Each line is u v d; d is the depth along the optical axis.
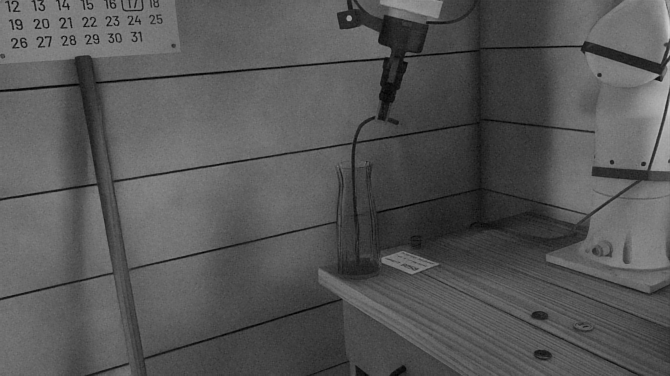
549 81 1.315
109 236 1.045
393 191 1.421
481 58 1.478
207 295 1.229
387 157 1.395
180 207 1.169
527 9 1.332
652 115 0.967
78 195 1.072
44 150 1.032
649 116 0.968
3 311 1.043
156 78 1.117
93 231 1.095
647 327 0.856
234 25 1.161
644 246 1.014
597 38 0.917
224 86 1.171
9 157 1.007
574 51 1.248
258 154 1.232
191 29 1.121
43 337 1.084
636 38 0.888
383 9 1.321
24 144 1.015
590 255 1.067
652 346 0.806
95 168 1.034
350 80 1.310
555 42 1.283
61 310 1.091
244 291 1.270
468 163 1.525
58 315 1.090
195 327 1.228
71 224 1.074
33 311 1.068
